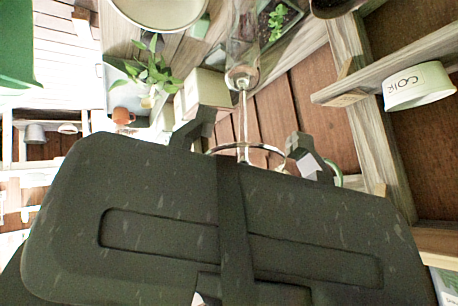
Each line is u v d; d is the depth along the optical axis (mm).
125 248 78
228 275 69
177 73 878
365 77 358
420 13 450
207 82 860
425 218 464
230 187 95
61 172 84
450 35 269
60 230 73
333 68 625
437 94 364
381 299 89
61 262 69
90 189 83
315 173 130
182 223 88
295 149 143
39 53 1685
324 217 105
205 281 74
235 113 1102
